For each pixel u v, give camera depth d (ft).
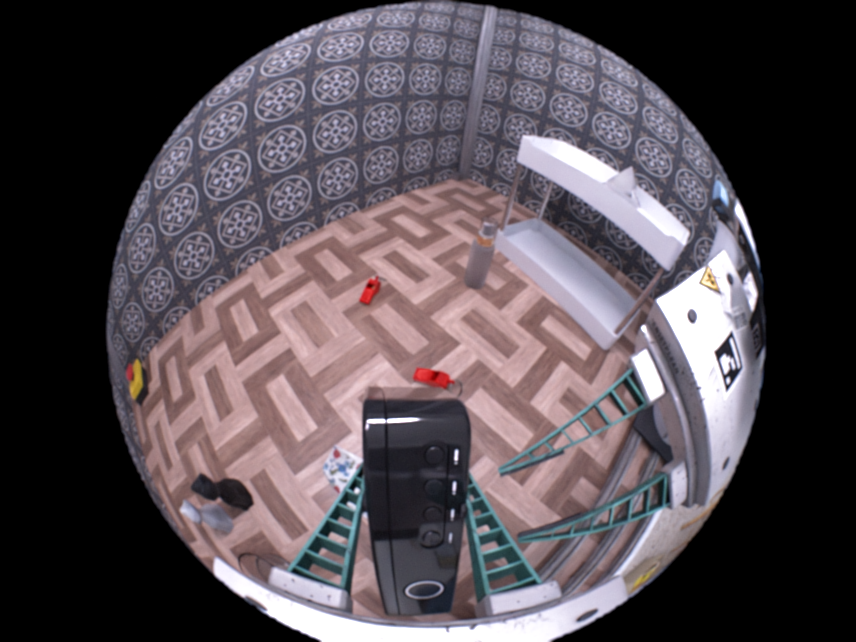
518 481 1.052
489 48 1.338
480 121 2.140
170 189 0.704
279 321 1.418
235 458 0.936
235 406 1.089
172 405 0.972
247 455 0.962
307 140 1.341
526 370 1.391
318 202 1.786
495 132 2.127
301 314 1.462
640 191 1.210
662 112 0.696
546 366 1.416
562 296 1.648
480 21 0.921
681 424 0.247
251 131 0.970
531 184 2.253
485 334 1.501
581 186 1.163
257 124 0.963
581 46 0.644
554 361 1.439
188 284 1.265
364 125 1.555
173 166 0.588
